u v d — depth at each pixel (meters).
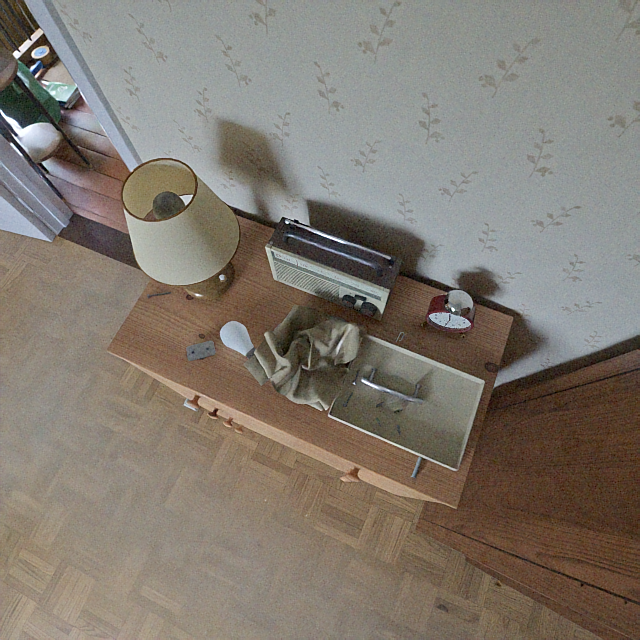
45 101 2.064
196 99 0.738
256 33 0.568
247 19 0.553
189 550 1.463
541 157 0.558
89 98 0.840
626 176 0.527
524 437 1.014
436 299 0.833
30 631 1.372
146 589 1.419
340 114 0.638
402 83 0.547
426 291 0.934
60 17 0.683
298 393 0.834
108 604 1.403
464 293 0.791
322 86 0.604
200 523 1.495
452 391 0.848
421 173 0.678
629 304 0.744
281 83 0.630
